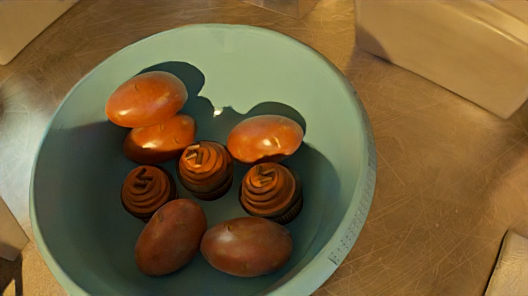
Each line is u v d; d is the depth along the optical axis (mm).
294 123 361
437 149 409
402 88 466
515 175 374
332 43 525
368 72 487
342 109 304
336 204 280
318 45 524
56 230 268
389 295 322
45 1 609
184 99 370
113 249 344
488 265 320
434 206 369
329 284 336
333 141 327
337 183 305
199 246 337
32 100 528
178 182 412
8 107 529
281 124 355
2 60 588
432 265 332
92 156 366
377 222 367
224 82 414
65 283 223
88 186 355
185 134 383
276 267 307
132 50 362
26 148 470
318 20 559
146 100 337
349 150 288
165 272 324
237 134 373
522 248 311
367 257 347
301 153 399
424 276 327
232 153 381
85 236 310
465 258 330
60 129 321
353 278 337
